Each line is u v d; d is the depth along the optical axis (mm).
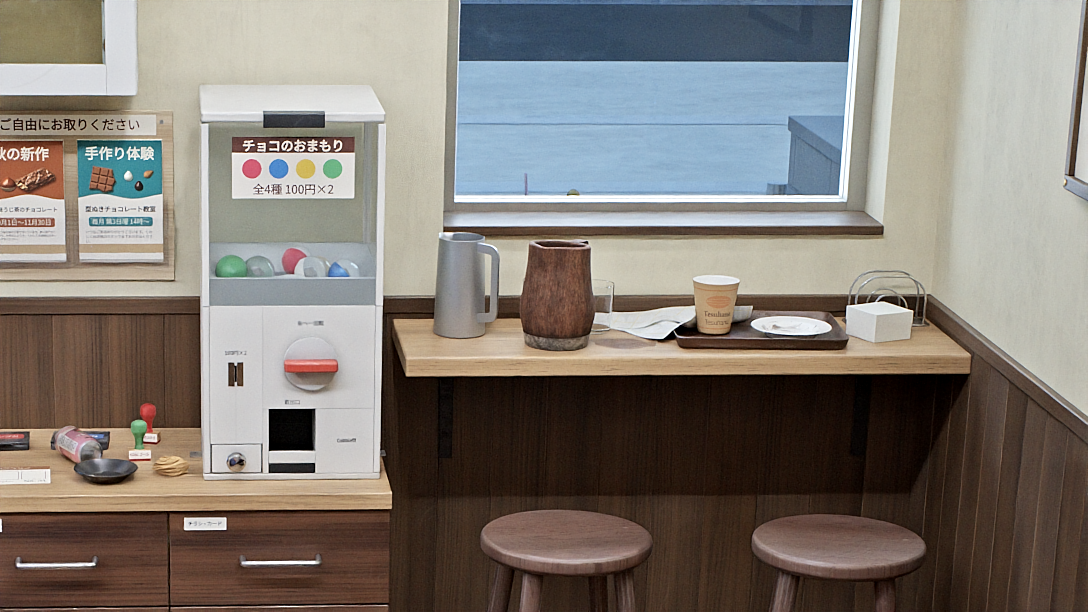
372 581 4410
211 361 4338
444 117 4588
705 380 4765
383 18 4525
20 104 4534
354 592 4414
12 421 4708
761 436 4808
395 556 4839
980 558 4434
